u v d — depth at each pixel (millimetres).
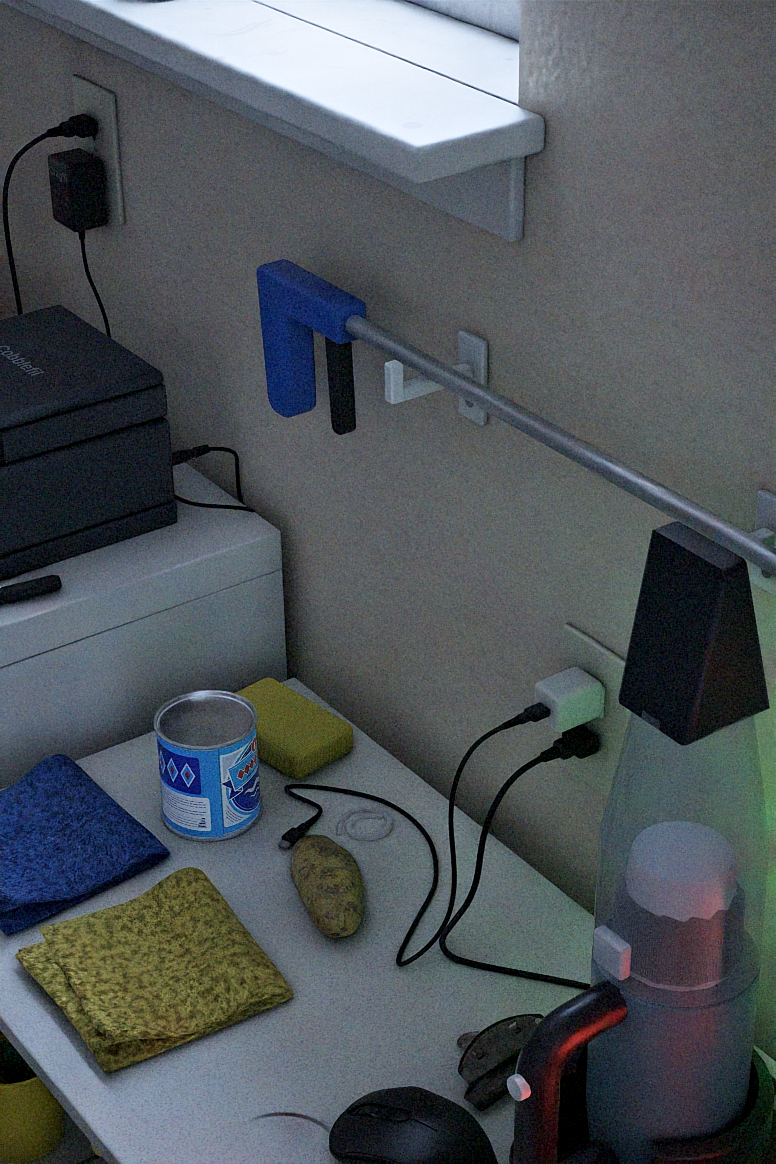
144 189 1783
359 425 1608
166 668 1722
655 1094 1189
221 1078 1358
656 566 1077
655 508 1338
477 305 1432
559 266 1344
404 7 1524
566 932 1477
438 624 1600
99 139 1810
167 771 1557
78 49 1806
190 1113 1331
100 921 1469
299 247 1602
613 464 1288
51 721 1676
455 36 1459
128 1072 1364
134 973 1430
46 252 1986
